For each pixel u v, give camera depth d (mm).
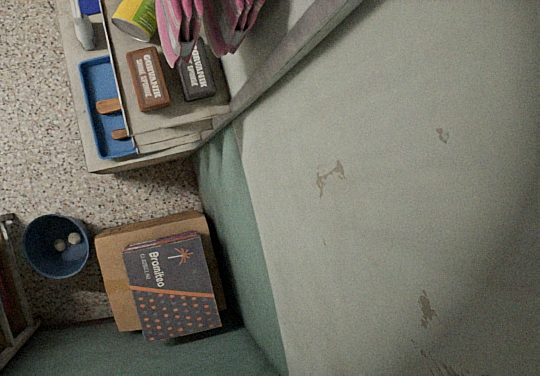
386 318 343
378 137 341
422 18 251
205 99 803
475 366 194
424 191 276
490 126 198
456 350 221
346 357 452
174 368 1110
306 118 507
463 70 218
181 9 422
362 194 385
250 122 784
